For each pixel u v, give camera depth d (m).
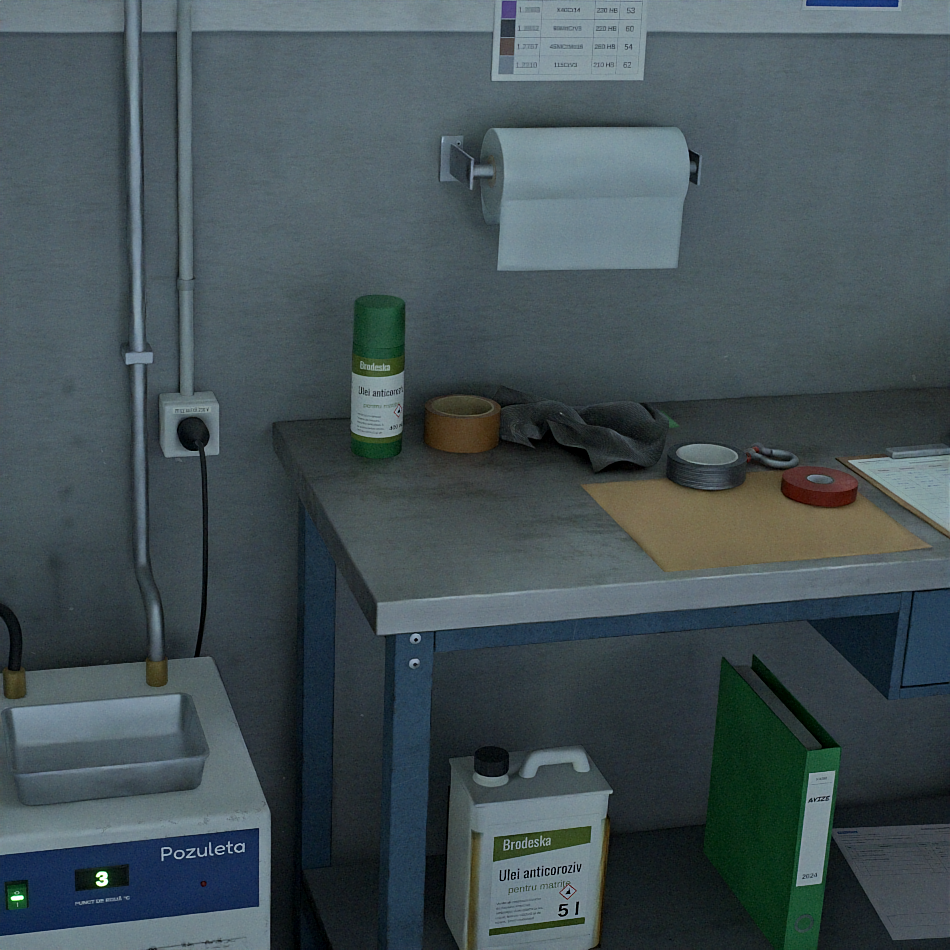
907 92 2.749
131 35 2.390
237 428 2.649
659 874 2.850
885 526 2.389
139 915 2.266
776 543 2.322
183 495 2.661
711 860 2.884
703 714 3.020
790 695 2.700
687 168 2.546
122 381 2.581
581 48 2.593
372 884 2.794
